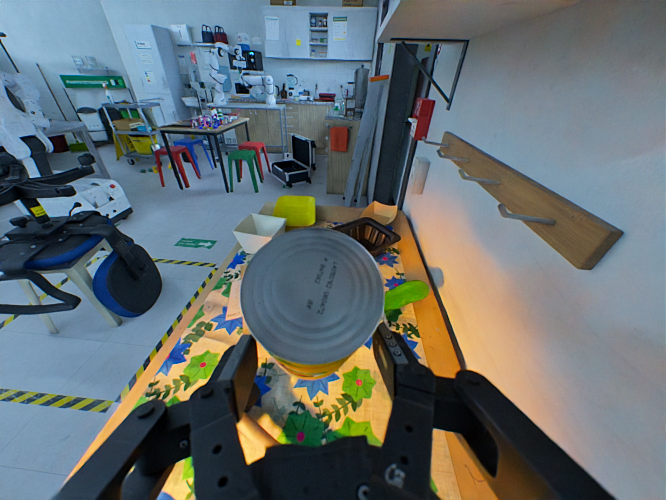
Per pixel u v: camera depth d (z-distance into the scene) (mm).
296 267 131
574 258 259
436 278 665
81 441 977
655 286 203
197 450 64
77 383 1156
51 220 1321
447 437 372
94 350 1294
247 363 117
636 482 206
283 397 411
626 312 222
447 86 693
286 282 125
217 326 523
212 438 67
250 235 675
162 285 1700
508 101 415
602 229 234
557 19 325
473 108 534
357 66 4189
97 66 4313
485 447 84
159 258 1944
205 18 4019
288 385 427
